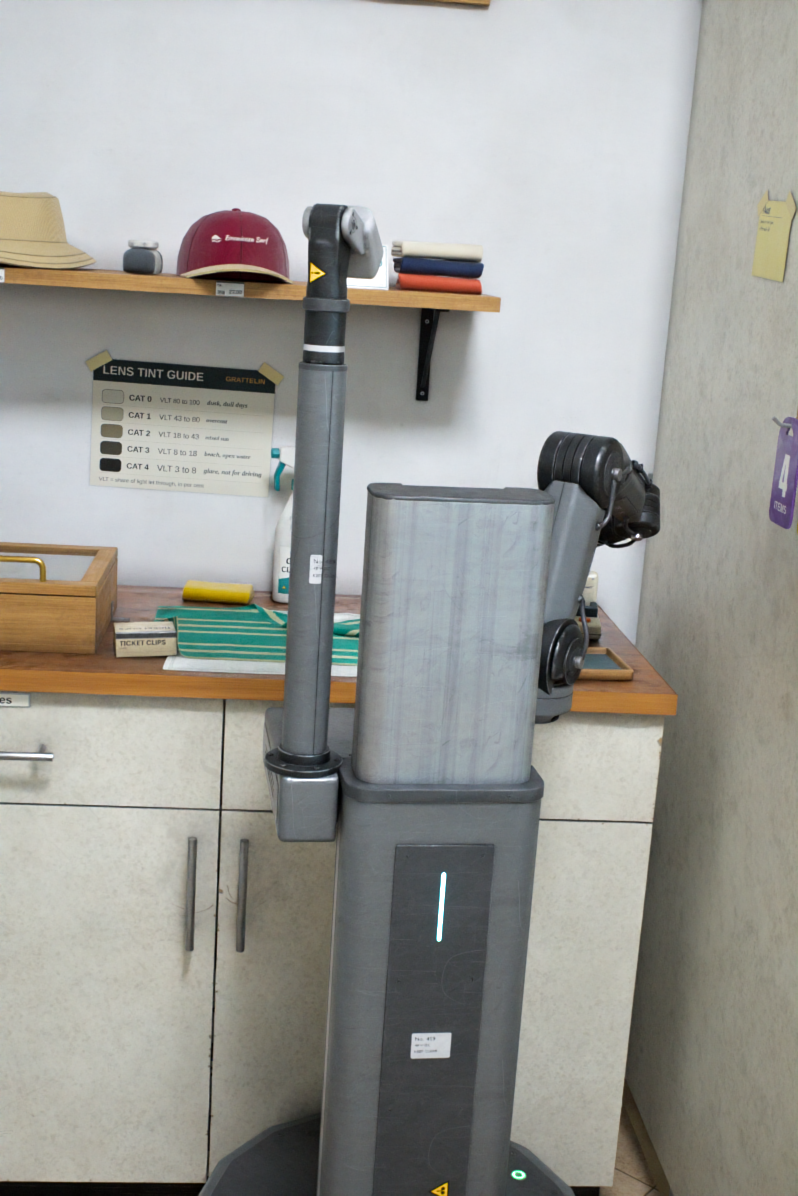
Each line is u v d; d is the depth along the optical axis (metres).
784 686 1.789
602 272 2.369
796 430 1.687
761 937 1.833
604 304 2.381
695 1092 2.076
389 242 2.333
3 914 2.026
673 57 2.296
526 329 2.382
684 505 2.258
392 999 1.628
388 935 1.610
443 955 1.624
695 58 2.298
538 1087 2.152
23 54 2.227
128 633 2.001
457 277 2.249
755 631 1.904
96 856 2.015
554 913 2.086
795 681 1.753
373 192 2.313
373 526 1.524
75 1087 2.098
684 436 2.274
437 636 1.548
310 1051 2.111
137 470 2.391
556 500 1.756
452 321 2.371
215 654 2.042
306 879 2.046
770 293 1.901
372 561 1.531
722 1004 1.974
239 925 2.008
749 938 1.877
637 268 2.371
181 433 2.381
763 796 1.847
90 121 2.257
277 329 2.354
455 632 1.550
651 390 2.421
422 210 2.325
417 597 1.534
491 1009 1.653
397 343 2.373
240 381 2.368
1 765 1.973
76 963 2.052
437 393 2.397
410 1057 1.649
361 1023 1.632
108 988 2.064
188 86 2.255
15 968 2.047
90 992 2.064
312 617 1.575
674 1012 2.196
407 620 1.539
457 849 1.595
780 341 1.856
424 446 2.417
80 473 2.387
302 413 1.530
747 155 2.021
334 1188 1.687
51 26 2.220
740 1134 1.880
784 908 1.757
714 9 2.210
